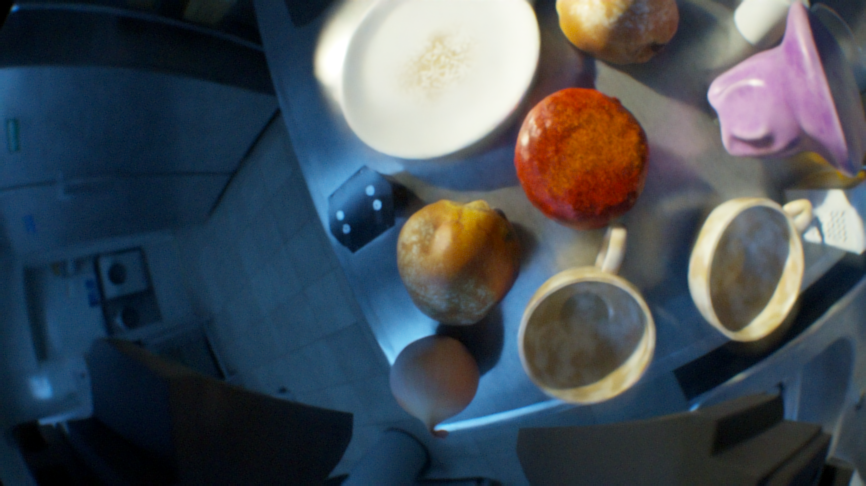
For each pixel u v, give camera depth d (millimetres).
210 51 940
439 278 202
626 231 159
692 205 178
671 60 161
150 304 3379
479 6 204
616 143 147
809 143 71
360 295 311
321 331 1620
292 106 318
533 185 173
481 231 203
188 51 817
